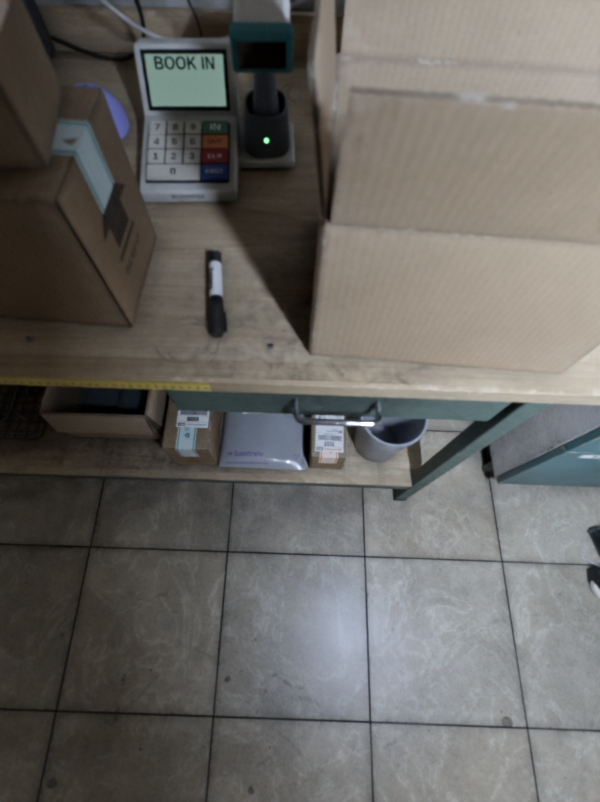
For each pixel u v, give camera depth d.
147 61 0.547
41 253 0.385
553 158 0.225
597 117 0.199
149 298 0.510
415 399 0.578
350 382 0.469
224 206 0.570
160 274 0.525
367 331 0.426
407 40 0.370
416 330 0.417
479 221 0.284
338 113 0.429
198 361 0.477
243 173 0.595
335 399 0.587
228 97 0.570
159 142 0.563
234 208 0.569
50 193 0.330
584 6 0.343
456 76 0.389
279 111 0.579
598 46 0.362
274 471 1.074
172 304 0.507
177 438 0.958
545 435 0.949
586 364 0.481
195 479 1.075
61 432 1.110
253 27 0.421
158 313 0.502
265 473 1.072
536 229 0.287
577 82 0.385
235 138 0.575
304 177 0.593
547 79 0.385
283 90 0.669
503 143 0.218
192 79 0.558
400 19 0.359
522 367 0.464
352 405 0.605
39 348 0.482
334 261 0.337
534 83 0.389
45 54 0.345
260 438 1.066
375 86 0.403
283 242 0.547
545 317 0.380
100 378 0.470
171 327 0.495
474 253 0.316
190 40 0.545
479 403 0.582
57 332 0.491
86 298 0.444
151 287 0.517
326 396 0.579
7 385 1.161
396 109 0.204
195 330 0.493
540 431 0.968
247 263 0.533
